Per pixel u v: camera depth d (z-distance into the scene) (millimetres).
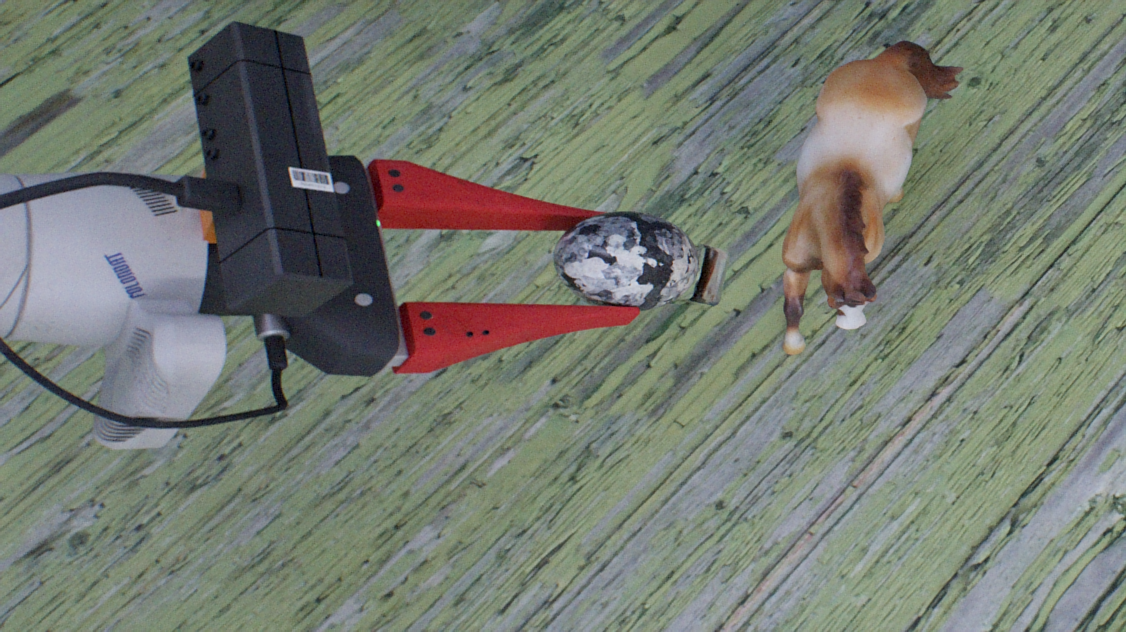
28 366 628
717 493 896
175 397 631
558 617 856
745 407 923
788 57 1045
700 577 872
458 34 1034
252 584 853
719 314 950
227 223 617
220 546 861
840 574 879
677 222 979
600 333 938
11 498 865
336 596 853
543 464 897
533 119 1007
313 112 644
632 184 989
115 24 1017
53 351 908
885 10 1070
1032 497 909
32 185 638
